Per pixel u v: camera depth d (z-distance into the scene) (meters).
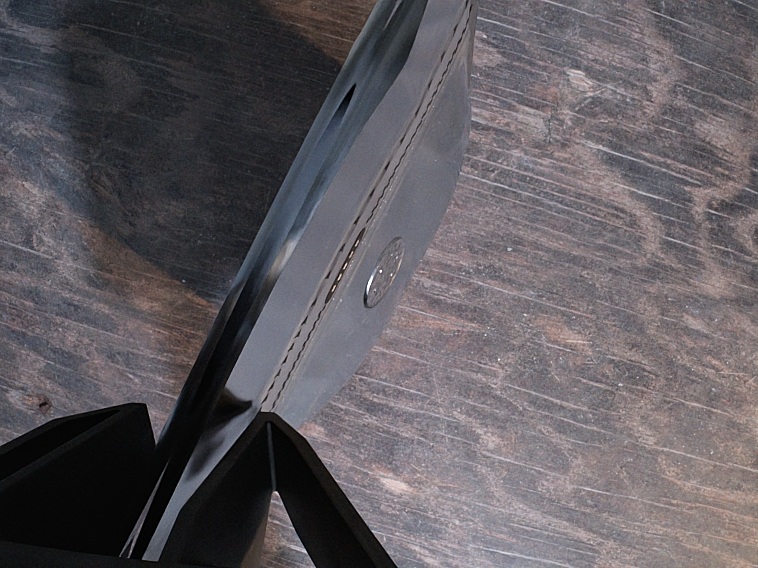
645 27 0.256
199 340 0.270
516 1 0.256
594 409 0.271
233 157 0.263
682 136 0.260
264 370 0.086
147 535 0.072
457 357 0.270
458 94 0.121
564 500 0.275
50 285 0.269
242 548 0.076
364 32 0.067
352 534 0.067
